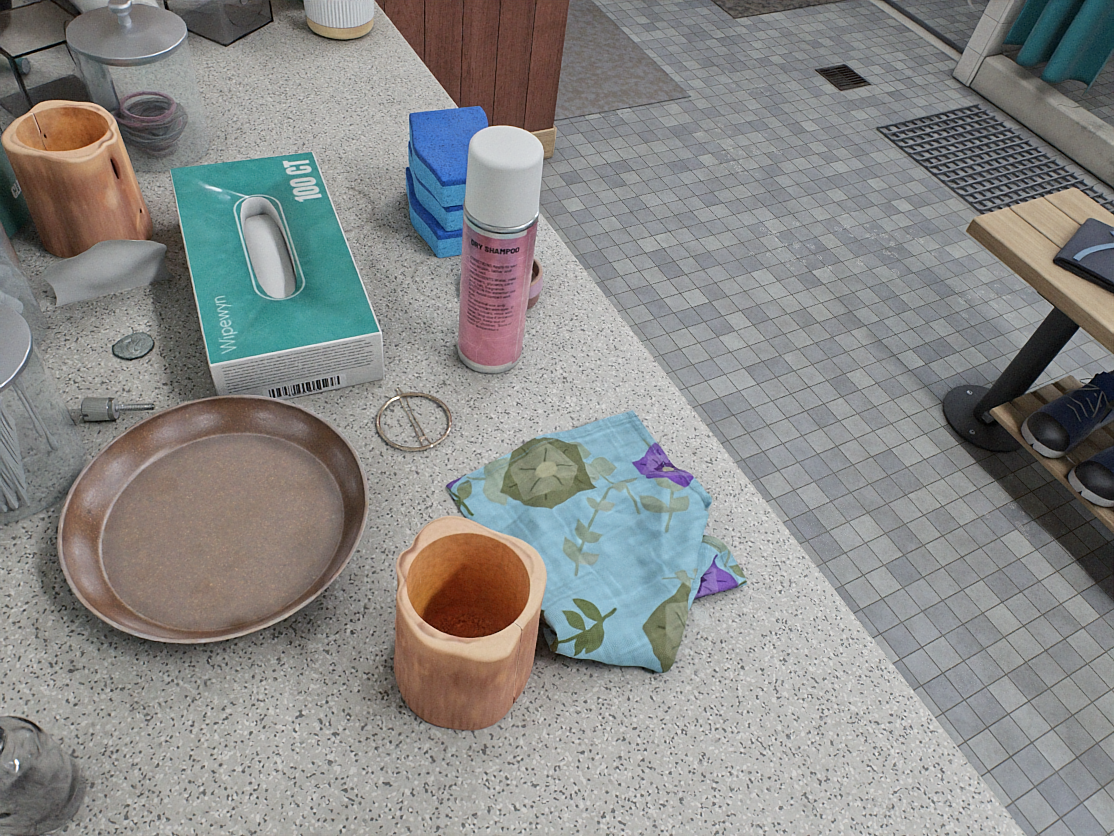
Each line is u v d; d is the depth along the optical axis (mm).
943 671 1474
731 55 2834
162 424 555
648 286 2035
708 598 543
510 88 2109
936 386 1928
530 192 526
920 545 1640
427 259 720
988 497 1736
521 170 509
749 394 1845
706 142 2472
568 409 631
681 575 527
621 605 513
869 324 2039
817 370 1917
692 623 531
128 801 430
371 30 957
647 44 2815
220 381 568
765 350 1939
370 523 550
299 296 605
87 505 516
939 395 1911
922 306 2105
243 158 780
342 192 765
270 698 471
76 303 642
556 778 462
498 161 506
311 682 480
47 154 602
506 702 464
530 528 542
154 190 737
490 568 468
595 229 2152
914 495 1717
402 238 734
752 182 2368
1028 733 1419
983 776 1363
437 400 619
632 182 2301
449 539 445
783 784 474
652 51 2788
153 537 520
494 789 454
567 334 682
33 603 490
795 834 457
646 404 644
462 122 716
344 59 911
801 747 488
